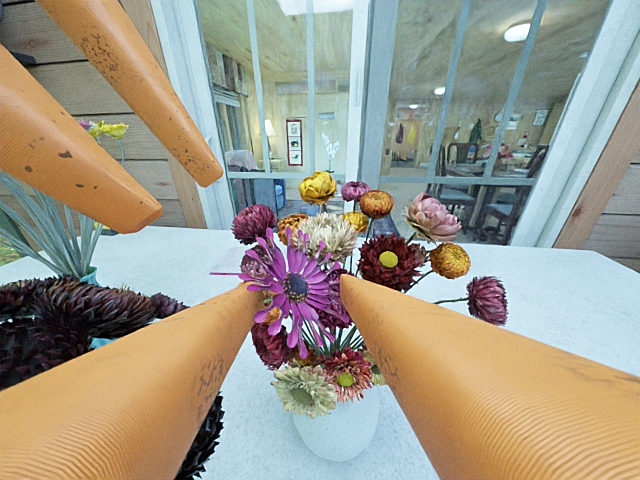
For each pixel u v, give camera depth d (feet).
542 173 2.470
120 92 0.303
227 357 0.183
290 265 0.361
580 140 2.343
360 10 2.075
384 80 2.354
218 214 3.510
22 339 0.228
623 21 1.908
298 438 0.892
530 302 1.597
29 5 2.443
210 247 2.438
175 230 2.886
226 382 1.100
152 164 3.120
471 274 1.926
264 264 0.323
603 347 1.249
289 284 0.344
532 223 2.801
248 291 0.281
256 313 0.263
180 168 3.012
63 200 0.173
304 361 0.602
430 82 15.378
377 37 2.166
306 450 0.857
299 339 0.290
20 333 0.236
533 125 21.942
